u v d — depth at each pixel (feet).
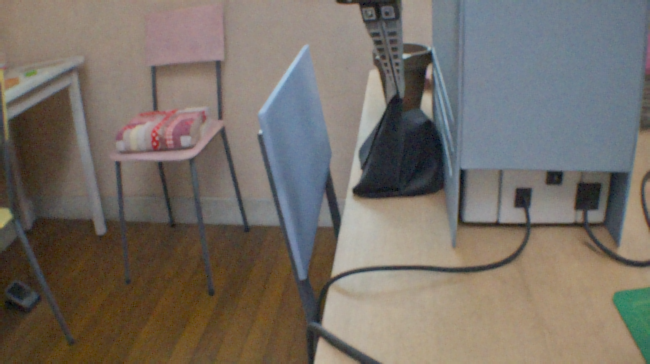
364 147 2.278
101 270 6.394
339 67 6.314
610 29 1.293
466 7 1.359
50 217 7.863
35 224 7.694
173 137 5.412
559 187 1.616
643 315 1.212
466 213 1.711
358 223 1.830
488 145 1.492
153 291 5.947
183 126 5.458
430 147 2.075
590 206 1.610
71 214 7.753
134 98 6.879
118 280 6.175
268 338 5.141
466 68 1.422
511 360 1.169
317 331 1.324
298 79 2.479
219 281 6.084
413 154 2.052
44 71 5.678
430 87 3.358
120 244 6.984
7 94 4.840
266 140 1.833
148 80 6.749
